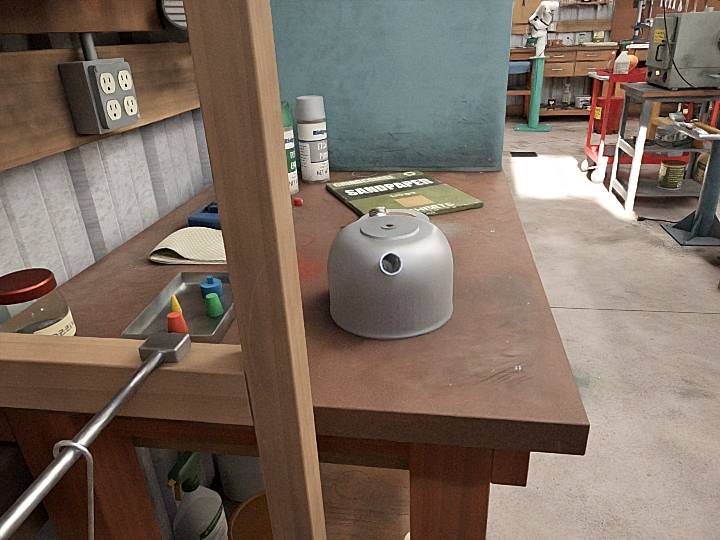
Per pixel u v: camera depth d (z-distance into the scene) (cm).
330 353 58.1
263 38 29.9
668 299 246.8
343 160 130.8
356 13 116.1
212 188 122.4
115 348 42.2
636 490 148.0
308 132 117.6
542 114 677.3
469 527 59.7
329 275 62.9
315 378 54.1
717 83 320.3
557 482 151.7
